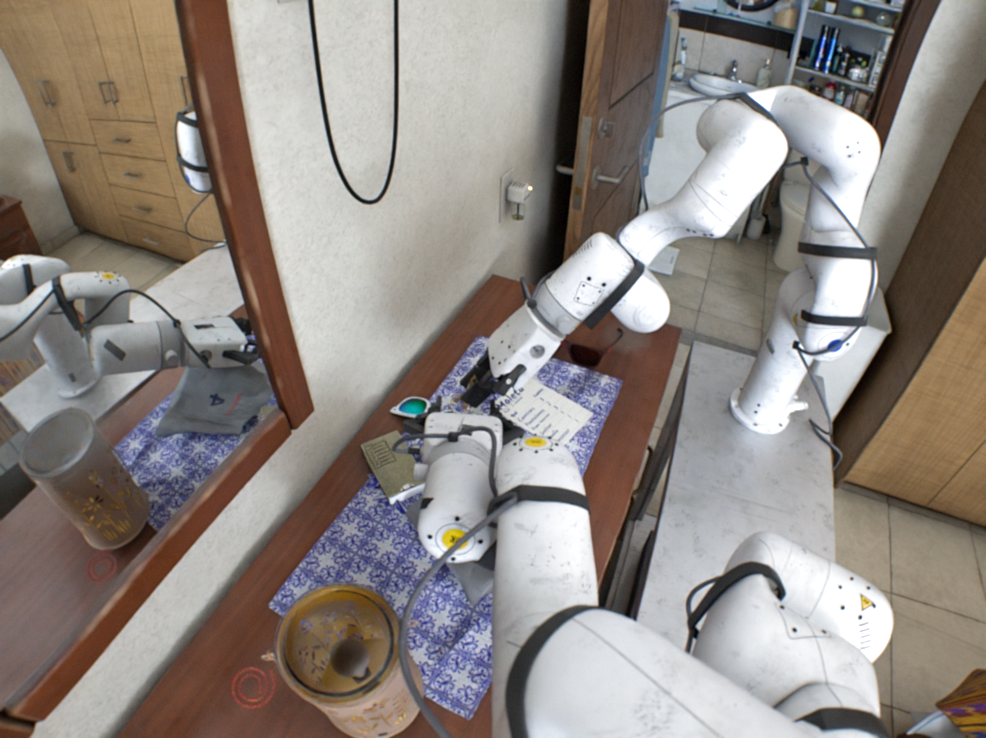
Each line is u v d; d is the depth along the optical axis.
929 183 1.519
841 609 0.394
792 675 0.321
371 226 0.781
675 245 3.097
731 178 0.619
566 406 0.943
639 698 0.225
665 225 0.732
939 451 1.489
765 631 0.344
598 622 0.275
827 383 1.826
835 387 1.819
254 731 0.531
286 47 0.509
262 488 0.720
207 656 0.594
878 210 1.671
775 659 0.330
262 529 0.744
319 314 0.732
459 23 0.801
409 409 0.914
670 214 0.691
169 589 0.582
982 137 1.210
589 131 1.204
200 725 0.526
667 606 0.712
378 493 0.800
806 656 0.326
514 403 0.945
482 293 1.193
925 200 1.559
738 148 0.606
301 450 0.786
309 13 0.499
